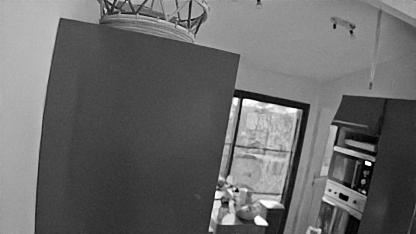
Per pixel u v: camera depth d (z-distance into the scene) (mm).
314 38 3107
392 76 3279
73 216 562
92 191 569
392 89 3260
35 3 356
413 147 2260
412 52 3031
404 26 2559
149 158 597
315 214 4819
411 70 3027
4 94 306
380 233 2417
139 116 583
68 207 558
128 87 571
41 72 468
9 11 273
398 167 2373
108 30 548
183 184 623
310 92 4500
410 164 2262
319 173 4747
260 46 3478
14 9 286
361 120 2778
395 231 2274
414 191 2180
